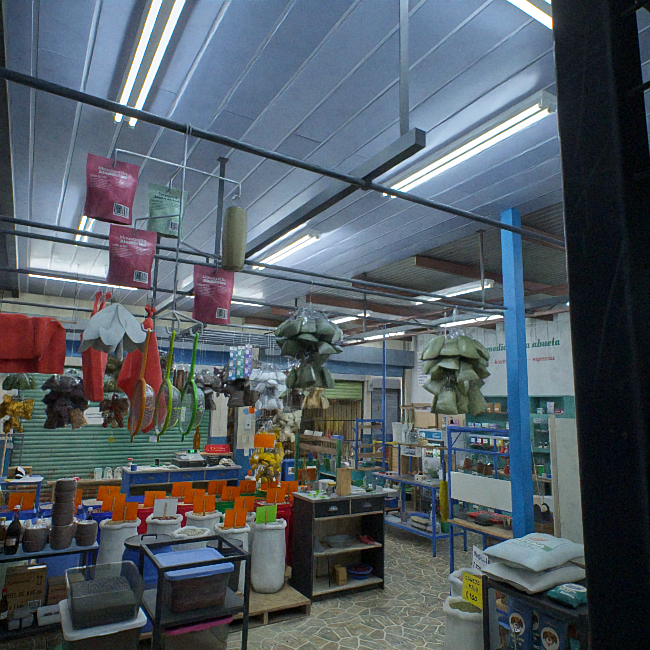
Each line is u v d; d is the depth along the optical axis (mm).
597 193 189
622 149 185
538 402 7558
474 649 2787
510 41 1955
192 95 2347
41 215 3938
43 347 2795
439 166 2911
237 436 8120
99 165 1134
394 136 2664
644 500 164
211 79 2228
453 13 1823
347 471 5011
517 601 2747
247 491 5828
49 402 4896
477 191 3330
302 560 4785
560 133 206
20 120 2593
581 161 196
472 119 2491
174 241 4505
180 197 1330
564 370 7307
